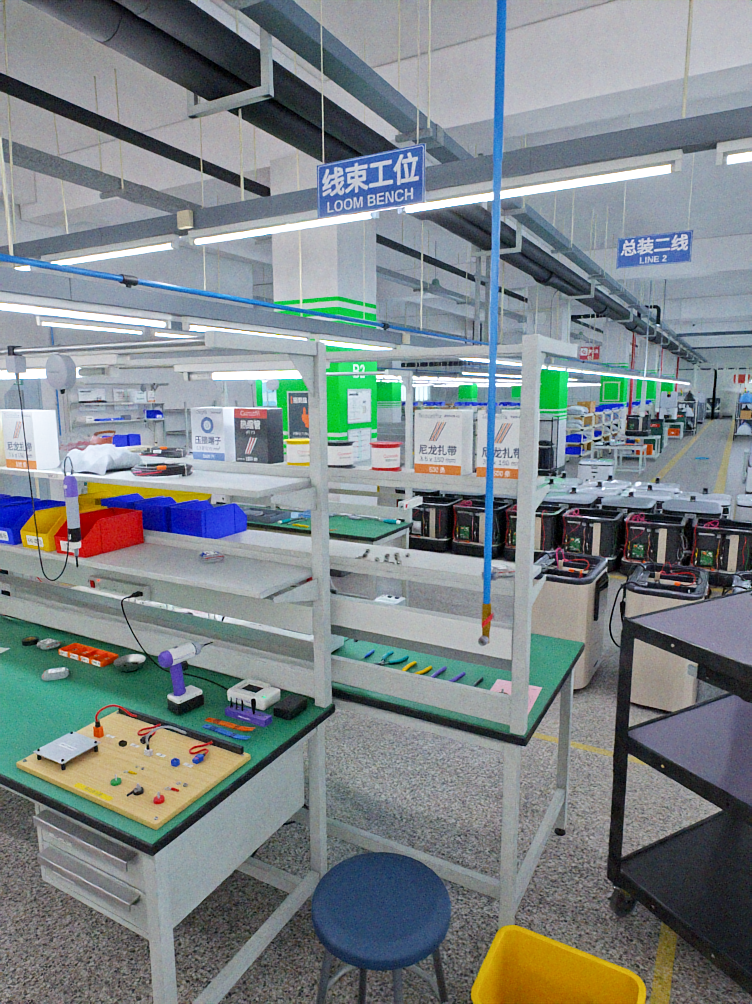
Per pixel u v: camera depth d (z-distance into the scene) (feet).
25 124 21.649
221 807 5.489
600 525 20.731
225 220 11.797
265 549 7.199
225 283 36.535
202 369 8.390
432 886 5.276
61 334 28.015
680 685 11.491
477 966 6.606
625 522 20.333
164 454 8.221
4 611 9.346
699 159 25.273
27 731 6.255
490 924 7.125
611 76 15.165
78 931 7.060
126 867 5.012
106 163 23.351
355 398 20.355
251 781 5.823
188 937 6.975
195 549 7.386
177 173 21.843
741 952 6.008
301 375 5.973
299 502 6.100
